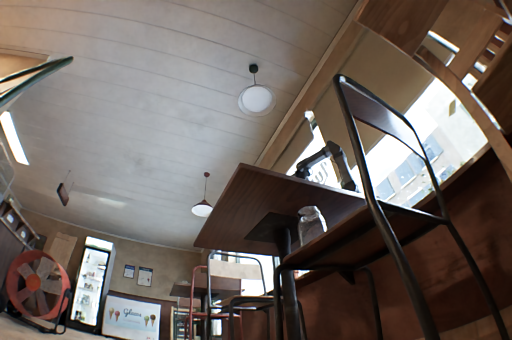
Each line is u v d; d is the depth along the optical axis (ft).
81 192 11.527
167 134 8.936
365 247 1.977
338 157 4.074
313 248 1.830
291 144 8.060
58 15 4.677
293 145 7.893
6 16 3.882
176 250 17.358
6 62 4.580
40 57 5.404
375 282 3.462
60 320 8.959
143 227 14.808
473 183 2.316
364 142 4.760
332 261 2.183
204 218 14.048
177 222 14.336
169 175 10.819
